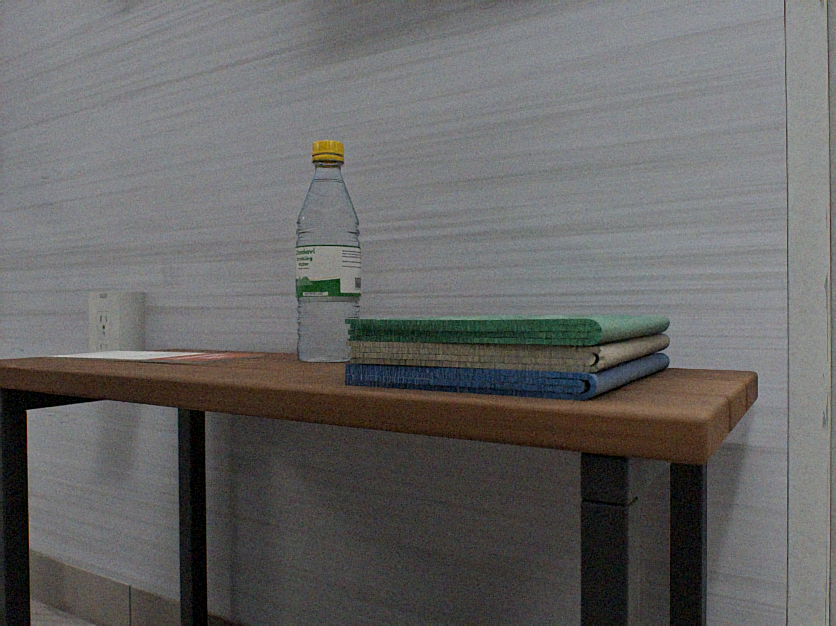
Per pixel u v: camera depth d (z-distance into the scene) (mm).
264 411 460
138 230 965
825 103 521
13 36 1145
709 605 567
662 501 587
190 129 906
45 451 1097
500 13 666
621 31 603
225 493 874
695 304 572
